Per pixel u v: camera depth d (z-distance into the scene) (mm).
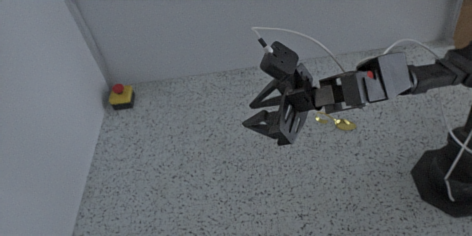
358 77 585
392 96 605
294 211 1070
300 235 1022
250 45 1433
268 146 1234
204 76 1507
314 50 1460
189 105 1411
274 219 1063
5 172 885
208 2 1306
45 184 1028
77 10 1299
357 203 1059
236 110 1360
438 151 1034
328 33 1410
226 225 1072
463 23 1502
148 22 1350
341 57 1466
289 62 603
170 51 1438
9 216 879
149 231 1094
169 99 1448
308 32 1404
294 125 646
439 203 1015
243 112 1349
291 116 644
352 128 1224
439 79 660
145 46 1418
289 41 1427
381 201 1053
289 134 630
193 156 1251
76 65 1283
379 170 1118
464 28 1518
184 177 1201
